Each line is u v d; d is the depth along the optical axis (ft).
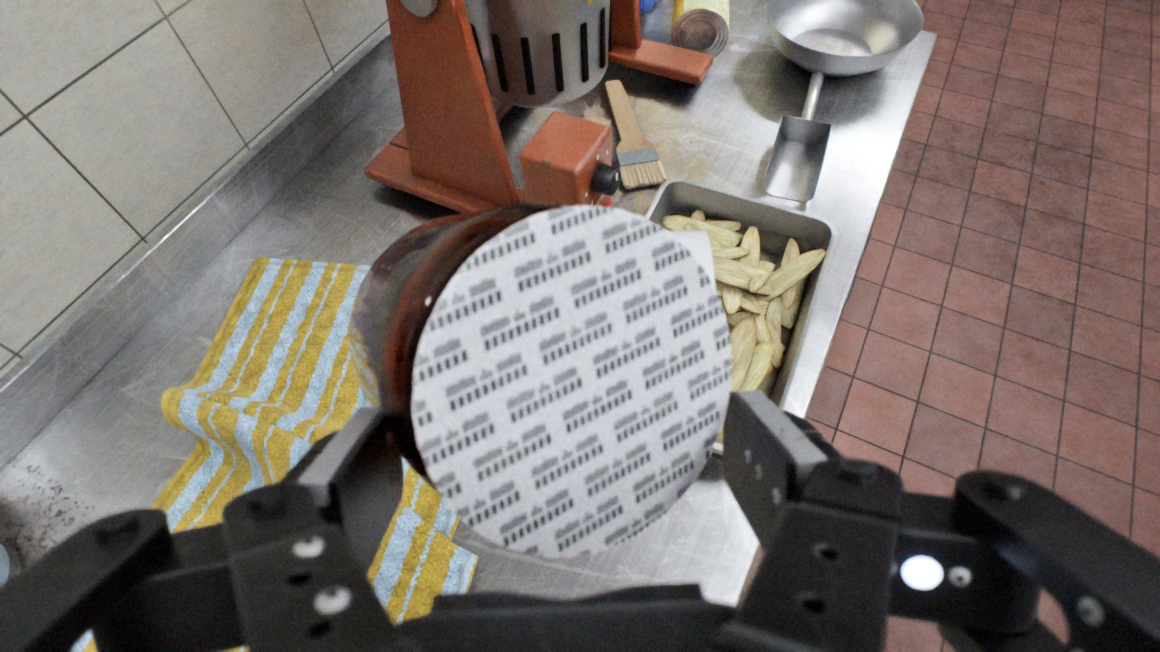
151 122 1.902
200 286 2.155
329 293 2.079
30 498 1.763
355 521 0.341
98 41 1.686
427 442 0.333
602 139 1.727
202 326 2.059
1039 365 4.785
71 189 1.767
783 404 1.607
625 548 1.581
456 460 0.341
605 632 0.203
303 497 0.294
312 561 0.215
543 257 0.349
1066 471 4.326
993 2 7.440
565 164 1.671
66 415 1.907
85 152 1.764
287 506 0.286
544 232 0.347
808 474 0.320
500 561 1.584
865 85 2.498
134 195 1.940
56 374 1.865
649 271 0.380
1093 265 5.258
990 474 0.278
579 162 1.673
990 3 7.433
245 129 2.214
